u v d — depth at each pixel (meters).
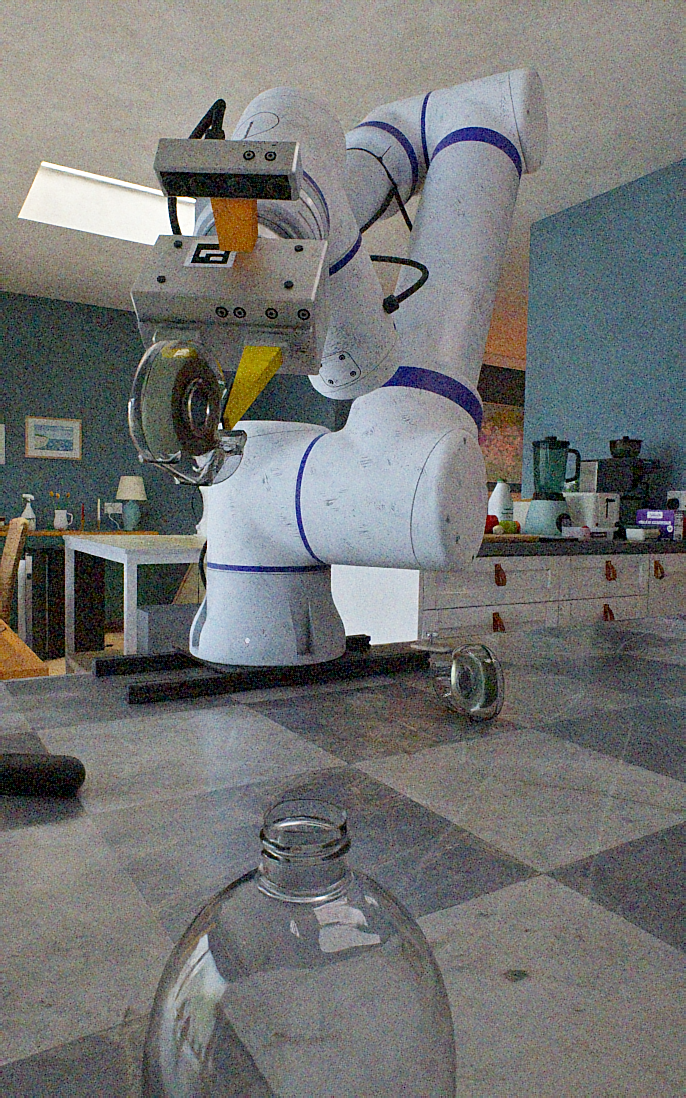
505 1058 0.281
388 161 1.005
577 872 0.428
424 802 0.527
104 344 5.896
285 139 0.552
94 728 0.682
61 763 0.521
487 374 7.534
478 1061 0.279
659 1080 0.271
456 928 0.368
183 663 0.943
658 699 0.836
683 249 3.215
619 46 2.446
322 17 2.337
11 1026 0.292
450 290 0.873
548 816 0.507
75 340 5.777
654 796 0.547
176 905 0.384
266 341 0.467
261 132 0.557
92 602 4.904
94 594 4.911
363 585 2.459
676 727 0.727
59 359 5.723
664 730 0.716
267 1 2.269
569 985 0.325
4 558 3.861
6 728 0.676
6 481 5.580
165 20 2.369
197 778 0.564
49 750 0.619
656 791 0.557
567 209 3.765
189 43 2.485
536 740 0.677
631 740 0.682
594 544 2.585
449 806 0.521
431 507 0.740
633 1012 0.308
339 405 5.797
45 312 5.646
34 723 0.693
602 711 0.781
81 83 2.737
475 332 0.876
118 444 6.008
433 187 0.959
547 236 3.884
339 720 0.728
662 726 0.729
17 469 5.616
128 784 0.548
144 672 0.915
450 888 0.407
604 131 2.994
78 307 5.772
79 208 4.211
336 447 0.816
